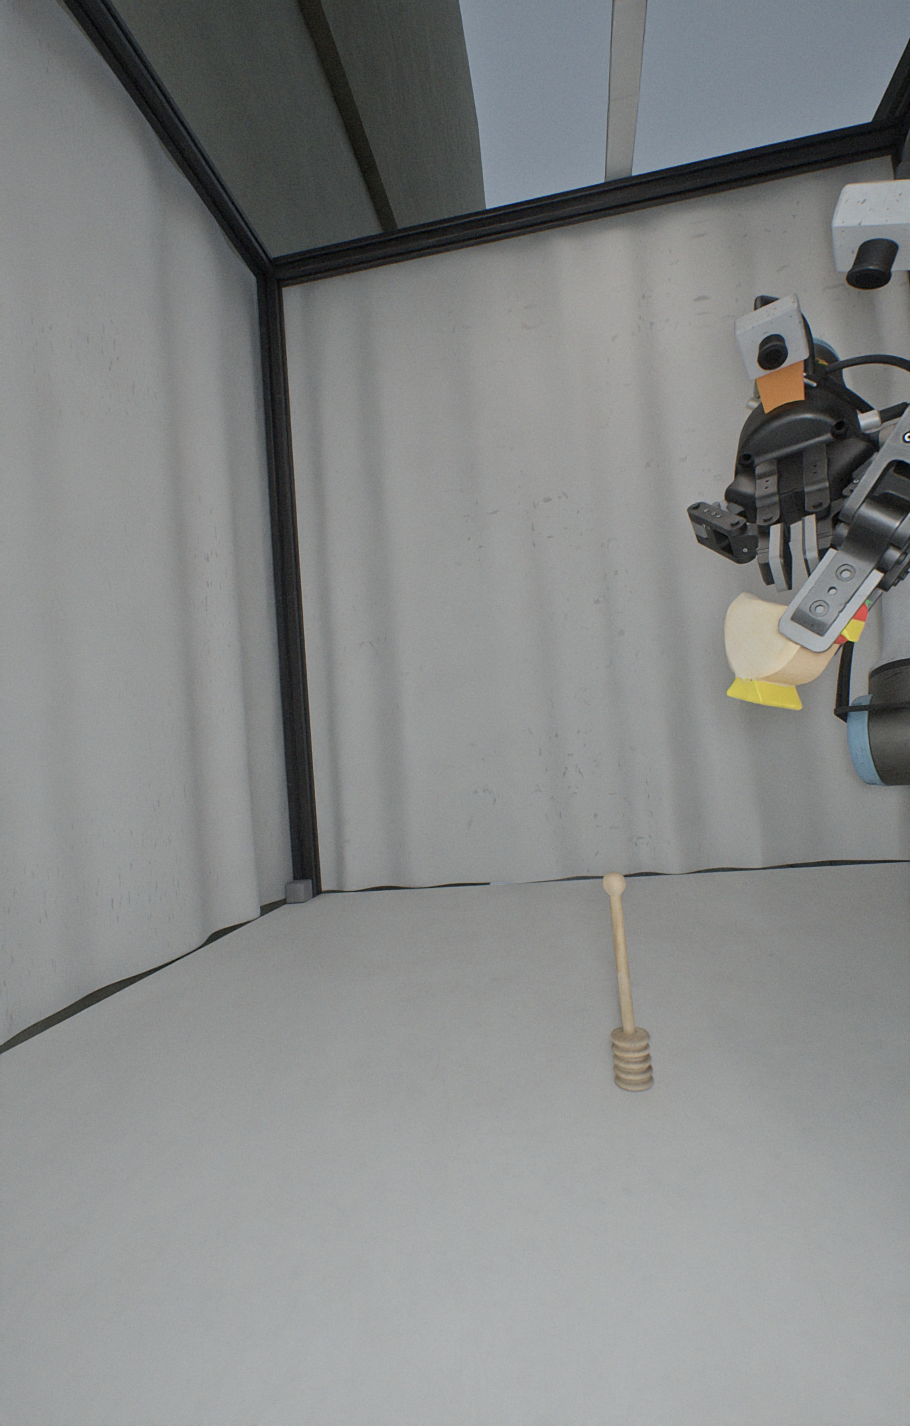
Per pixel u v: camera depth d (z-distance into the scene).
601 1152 0.285
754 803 0.868
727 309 0.916
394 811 0.960
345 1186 0.277
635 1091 0.333
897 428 0.218
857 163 0.905
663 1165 0.273
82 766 0.588
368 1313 0.212
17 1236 0.264
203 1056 0.420
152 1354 0.204
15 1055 0.449
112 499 0.649
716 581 0.898
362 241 0.967
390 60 2.492
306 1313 0.214
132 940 0.616
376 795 0.977
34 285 0.585
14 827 0.506
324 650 0.994
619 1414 0.174
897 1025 0.381
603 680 0.913
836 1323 0.195
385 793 0.971
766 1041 0.374
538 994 0.478
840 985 0.446
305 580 1.003
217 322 0.883
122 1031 0.475
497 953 0.587
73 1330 0.216
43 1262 0.248
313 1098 0.354
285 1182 0.283
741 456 0.427
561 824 0.915
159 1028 0.475
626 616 0.921
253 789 0.902
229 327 0.942
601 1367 0.187
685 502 0.923
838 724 0.869
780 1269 0.216
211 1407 0.185
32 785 0.527
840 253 0.280
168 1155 0.312
